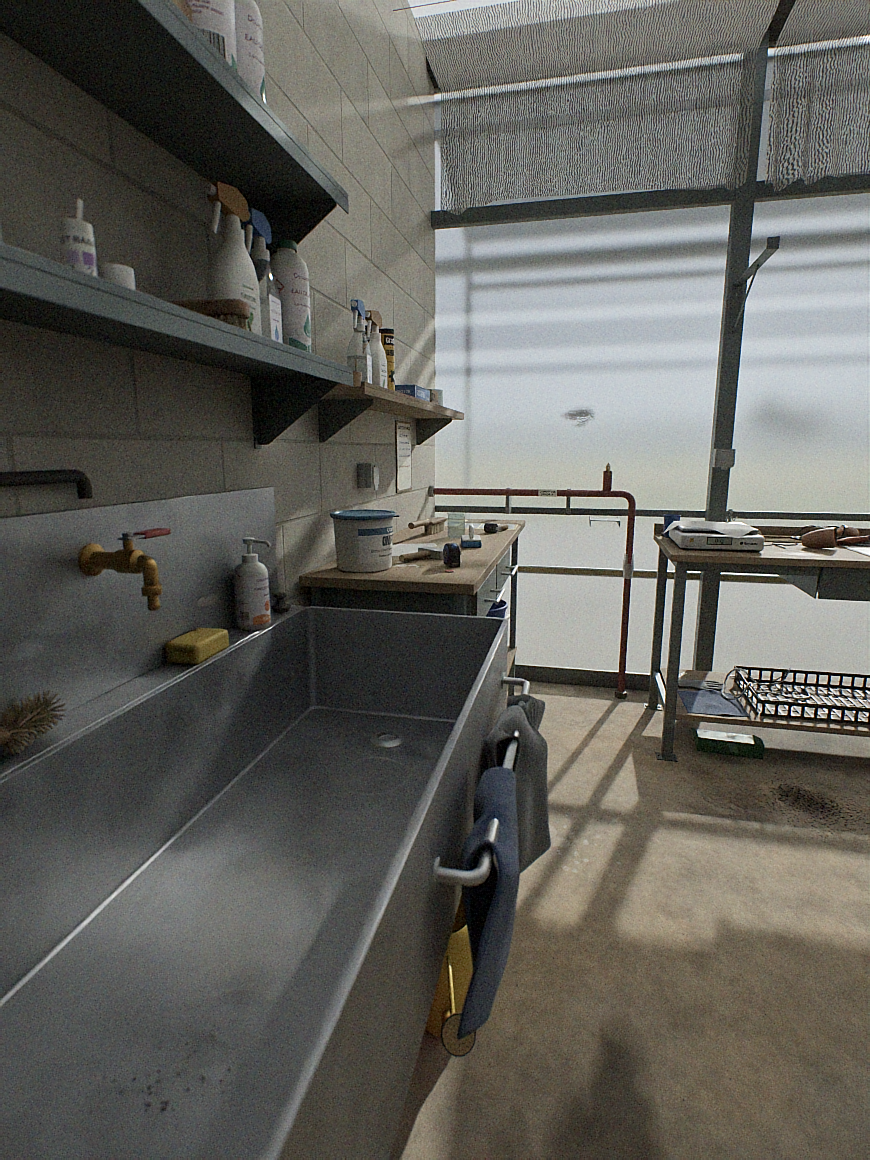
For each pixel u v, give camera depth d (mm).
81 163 922
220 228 1274
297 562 1692
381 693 1535
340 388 1597
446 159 2708
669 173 2566
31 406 856
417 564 1835
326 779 1238
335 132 1817
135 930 849
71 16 759
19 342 834
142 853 977
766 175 2432
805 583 2370
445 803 772
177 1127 602
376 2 2102
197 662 1117
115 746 909
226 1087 639
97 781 877
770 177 2415
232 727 1222
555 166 2667
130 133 1016
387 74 2243
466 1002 744
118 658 1017
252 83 1046
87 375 950
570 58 2460
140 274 1053
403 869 583
